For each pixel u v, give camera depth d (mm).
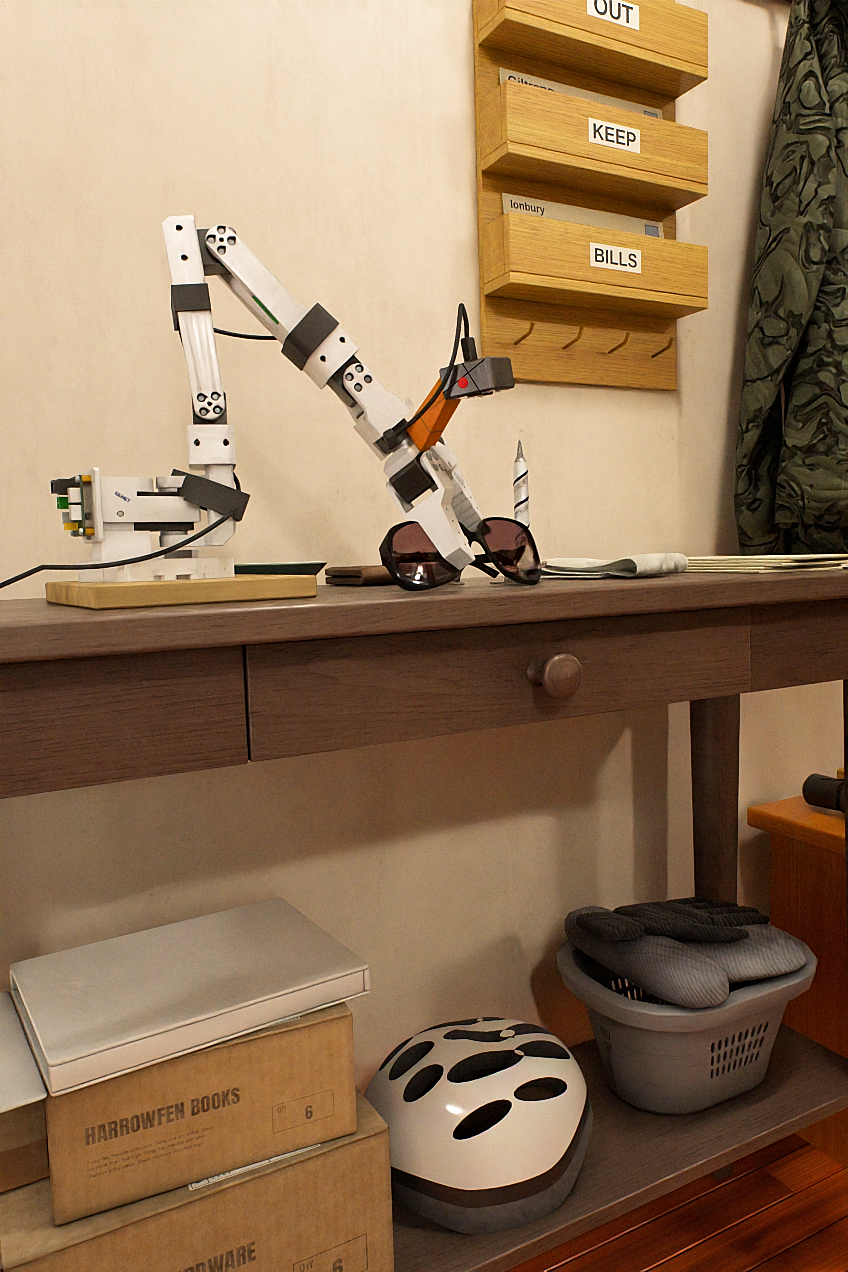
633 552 1178
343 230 962
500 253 1000
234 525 672
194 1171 658
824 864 1203
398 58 980
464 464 1050
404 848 1043
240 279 656
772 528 1197
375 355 988
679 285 1101
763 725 1312
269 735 621
